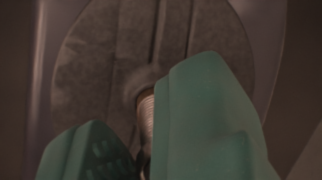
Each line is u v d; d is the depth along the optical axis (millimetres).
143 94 137
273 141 262
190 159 87
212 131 92
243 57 141
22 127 245
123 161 123
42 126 142
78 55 135
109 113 142
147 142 126
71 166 110
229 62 140
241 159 81
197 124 96
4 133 246
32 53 135
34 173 154
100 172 113
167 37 137
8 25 224
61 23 134
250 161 81
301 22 236
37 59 135
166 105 108
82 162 110
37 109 140
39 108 139
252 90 143
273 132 259
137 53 137
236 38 139
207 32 138
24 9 222
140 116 133
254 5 140
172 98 108
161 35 137
